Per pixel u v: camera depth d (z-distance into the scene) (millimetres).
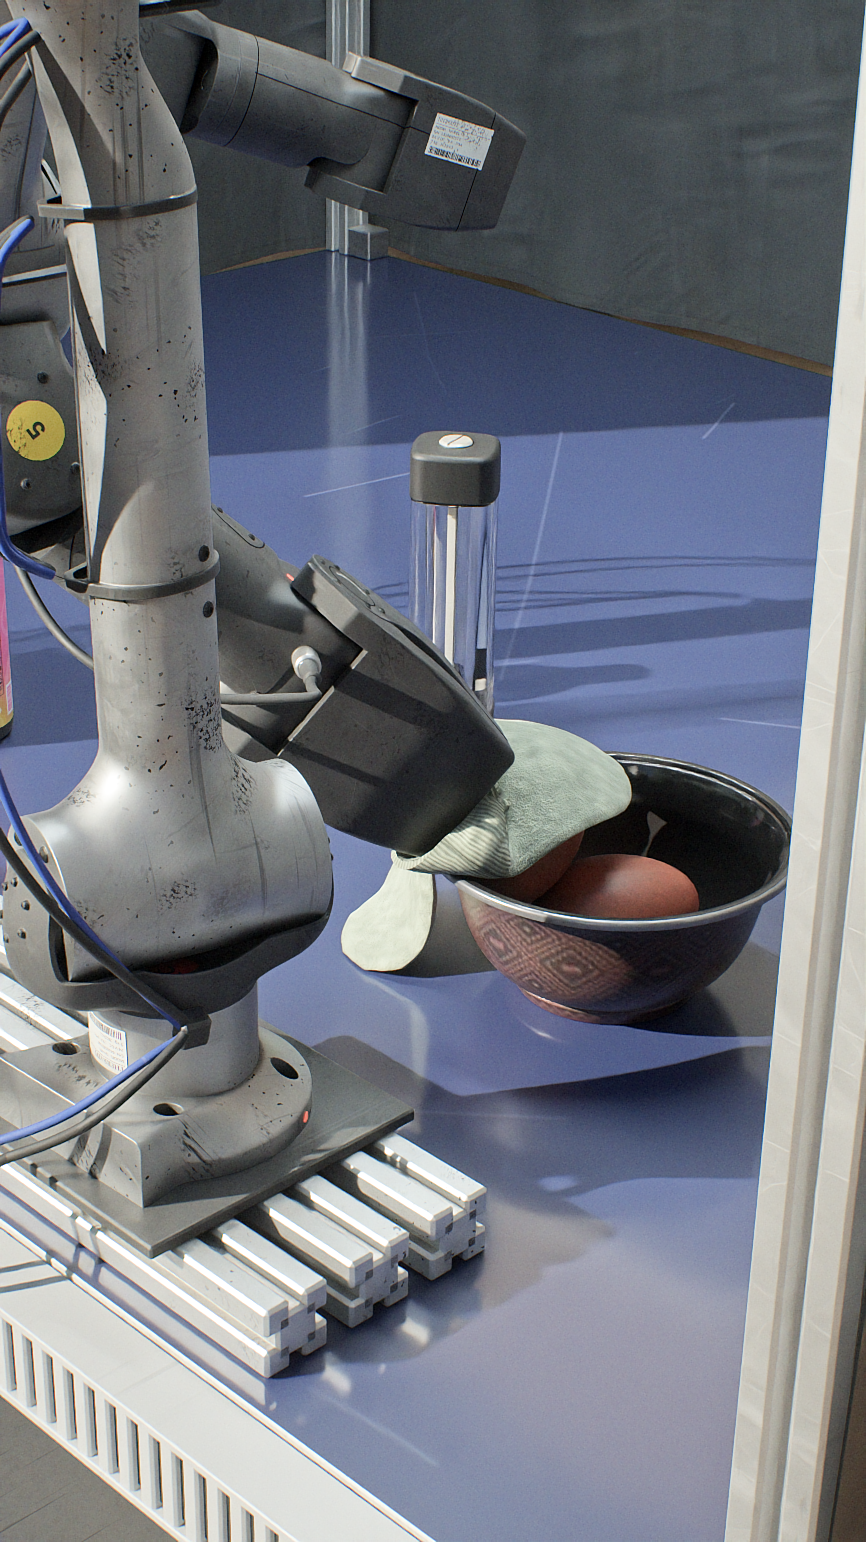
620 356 2044
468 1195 921
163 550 846
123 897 874
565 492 1732
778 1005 612
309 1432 845
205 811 886
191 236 818
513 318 2144
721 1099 1038
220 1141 916
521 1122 1019
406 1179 929
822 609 564
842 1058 602
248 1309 862
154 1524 1667
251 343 2058
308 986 1115
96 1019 925
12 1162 965
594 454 1810
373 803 1025
